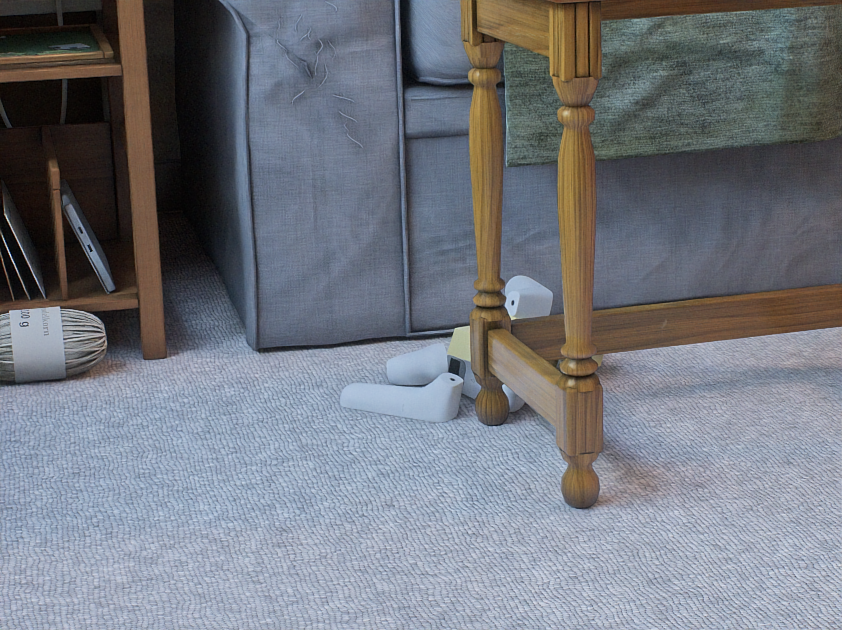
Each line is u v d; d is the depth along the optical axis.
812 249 2.473
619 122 2.322
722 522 1.788
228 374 2.276
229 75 2.387
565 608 1.617
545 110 2.302
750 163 2.426
